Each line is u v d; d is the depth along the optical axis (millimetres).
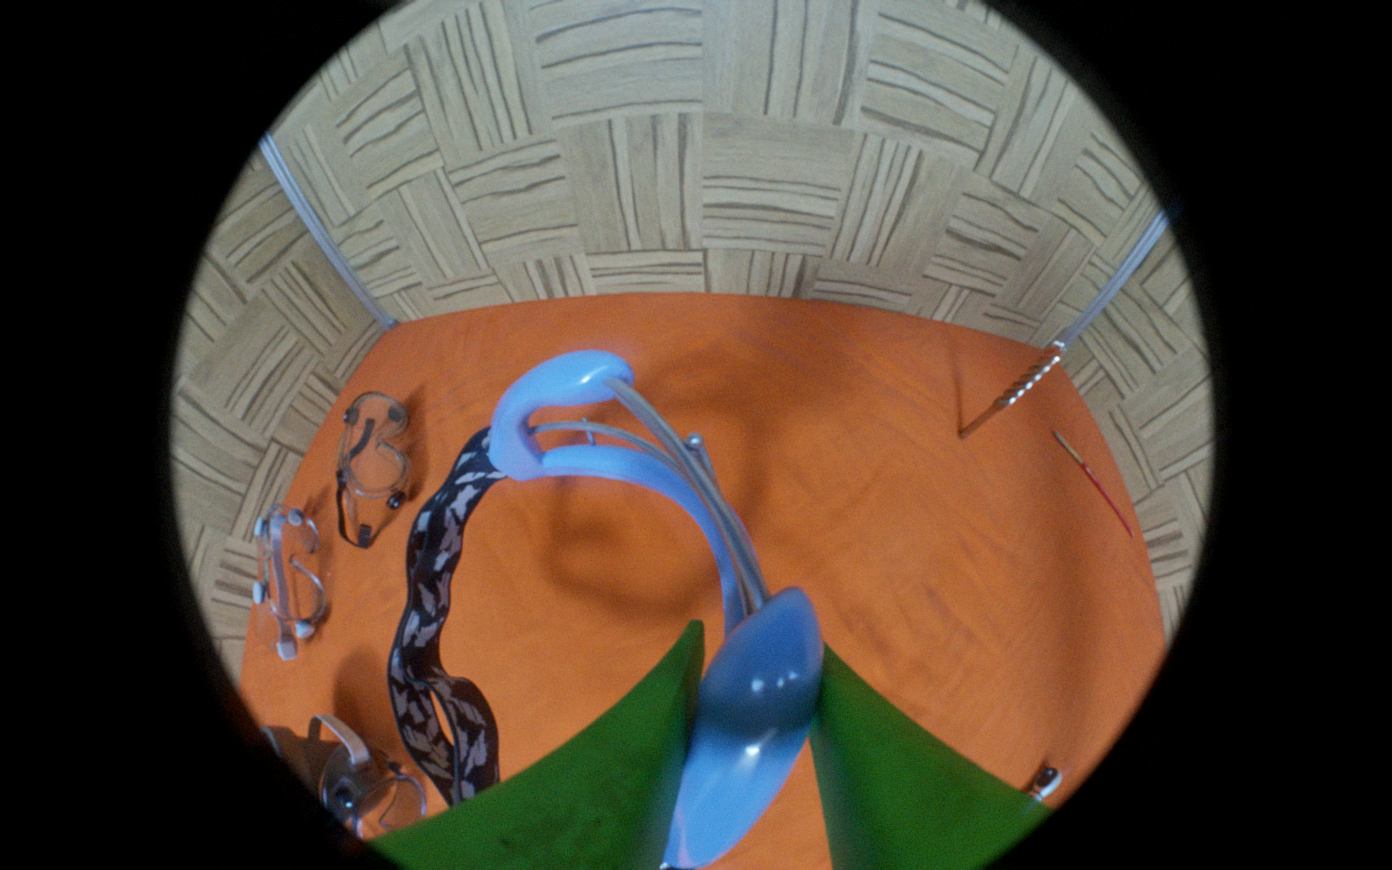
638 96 194
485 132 203
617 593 210
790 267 366
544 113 199
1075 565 177
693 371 328
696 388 315
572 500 251
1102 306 237
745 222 318
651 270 386
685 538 233
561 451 134
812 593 206
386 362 378
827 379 321
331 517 228
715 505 53
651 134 231
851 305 403
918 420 289
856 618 192
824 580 210
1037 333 356
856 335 364
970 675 151
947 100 140
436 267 353
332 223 231
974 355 353
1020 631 159
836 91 171
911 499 242
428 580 111
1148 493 165
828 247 332
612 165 260
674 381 321
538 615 198
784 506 245
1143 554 149
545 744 144
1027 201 191
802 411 297
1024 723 110
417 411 313
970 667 155
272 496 211
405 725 66
